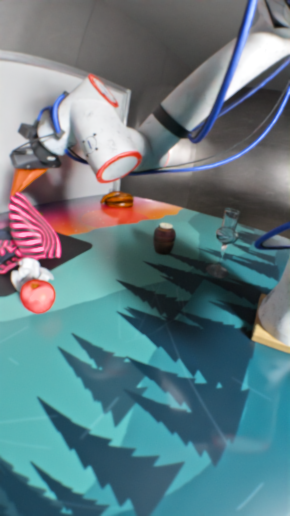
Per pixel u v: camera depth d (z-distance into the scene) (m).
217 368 0.259
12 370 0.181
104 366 0.235
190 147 2.327
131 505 0.077
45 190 0.931
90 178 1.196
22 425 0.122
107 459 0.122
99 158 0.246
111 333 0.293
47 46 0.555
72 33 0.608
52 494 0.063
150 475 0.113
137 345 0.281
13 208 0.361
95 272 0.445
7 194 0.734
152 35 1.061
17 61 0.448
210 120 0.168
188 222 0.952
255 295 0.452
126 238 0.660
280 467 0.114
